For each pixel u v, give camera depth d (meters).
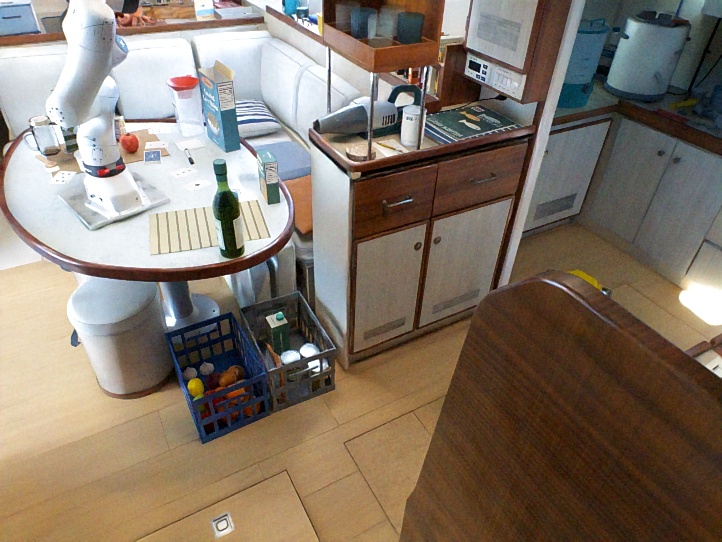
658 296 2.558
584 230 3.016
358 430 1.886
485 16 1.731
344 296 1.870
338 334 2.047
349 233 1.682
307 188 2.210
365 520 1.626
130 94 2.849
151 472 1.728
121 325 1.738
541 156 1.908
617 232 2.838
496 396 0.442
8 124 2.641
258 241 1.592
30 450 1.776
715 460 0.275
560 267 2.721
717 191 2.317
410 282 1.958
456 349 2.225
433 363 2.156
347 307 1.885
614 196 2.791
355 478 1.737
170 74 2.908
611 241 2.910
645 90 2.580
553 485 0.406
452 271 2.053
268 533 1.584
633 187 2.677
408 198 1.702
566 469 0.386
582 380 0.346
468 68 1.889
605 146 2.775
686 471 0.293
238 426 1.863
